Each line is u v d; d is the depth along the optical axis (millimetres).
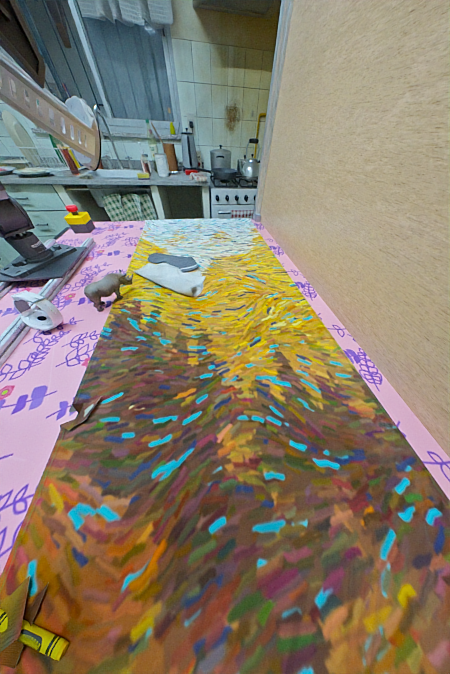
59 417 238
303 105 420
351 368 306
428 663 135
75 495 189
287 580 158
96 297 349
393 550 172
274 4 942
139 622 142
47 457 210
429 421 242
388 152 253
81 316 364
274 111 544
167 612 145
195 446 222
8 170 1088
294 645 138
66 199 1186
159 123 1340
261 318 379
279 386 279
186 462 211
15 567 157
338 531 179
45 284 430
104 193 1248
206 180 1214
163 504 187
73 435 224
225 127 1395
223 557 165
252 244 628
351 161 313
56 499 186
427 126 210
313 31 364
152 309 385
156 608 146
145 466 207
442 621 147
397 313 266
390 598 154
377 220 280
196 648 136
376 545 174
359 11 270
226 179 1272
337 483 204
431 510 192
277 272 508
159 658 133
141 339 330
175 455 215
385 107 251
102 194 1251
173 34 1054
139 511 183
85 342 321
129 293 418
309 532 178
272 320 377
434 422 236
